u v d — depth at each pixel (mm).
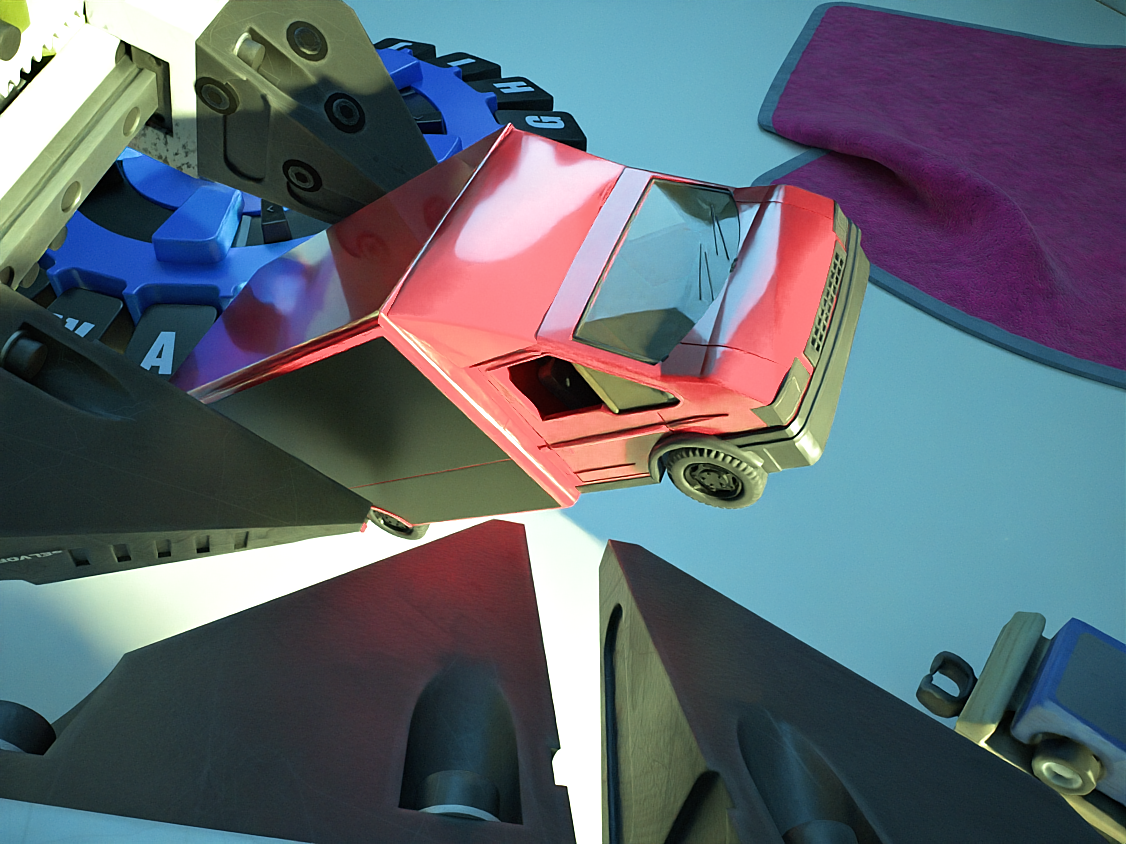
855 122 375
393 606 79
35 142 145
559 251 120
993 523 243
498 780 61
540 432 127
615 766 91
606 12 493
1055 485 253
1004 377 285
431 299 115
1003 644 182
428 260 119
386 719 61
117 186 296
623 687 95
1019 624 184
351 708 61
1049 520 244
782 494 249
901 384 282
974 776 71
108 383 131
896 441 264
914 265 323
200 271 260
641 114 407
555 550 234
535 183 127
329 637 71
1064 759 159
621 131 395
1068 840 64
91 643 211
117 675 59
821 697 80
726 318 109
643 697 84
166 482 132
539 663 74
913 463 258
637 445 120
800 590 226
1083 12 513
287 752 55
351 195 174
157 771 50
